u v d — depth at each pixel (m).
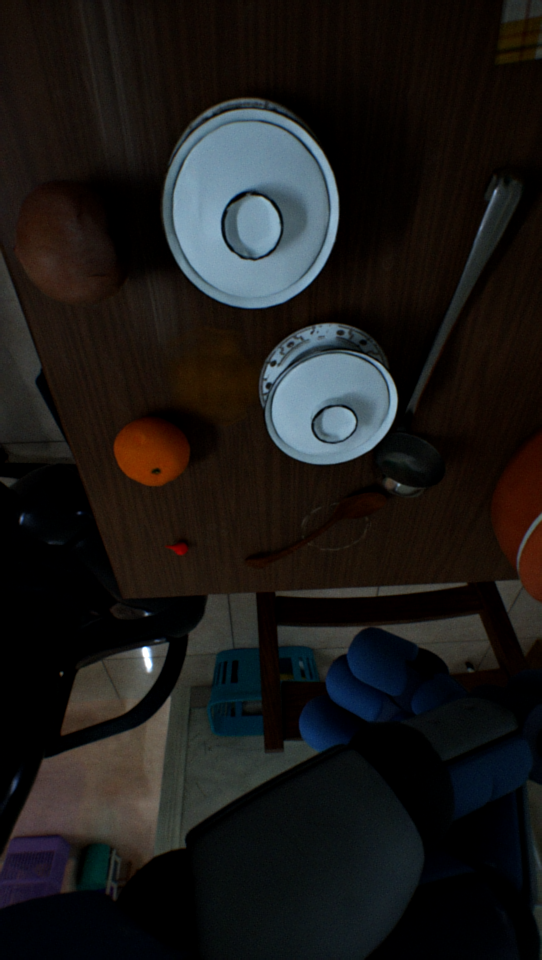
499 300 0.395
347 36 0.285
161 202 0.278
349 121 0.312
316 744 0.134
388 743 0.076
